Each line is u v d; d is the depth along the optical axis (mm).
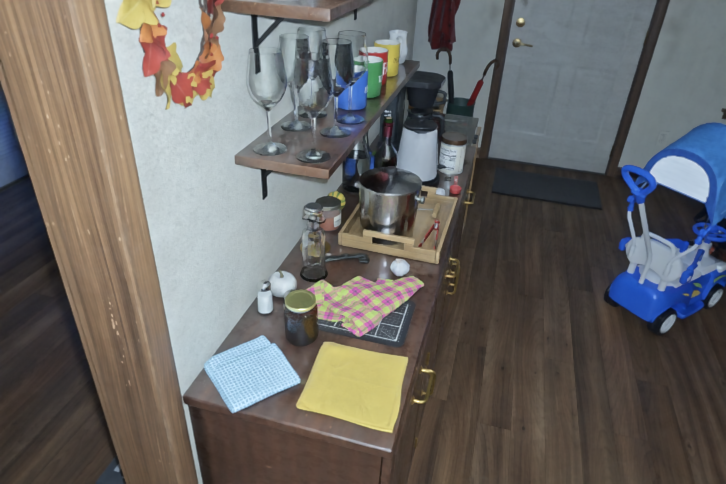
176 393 1025
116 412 1045
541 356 2435
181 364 1058
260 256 1347
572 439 2052
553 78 3975
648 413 2177
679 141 2270
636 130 3994
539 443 2029
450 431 2059
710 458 2005
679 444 2053
